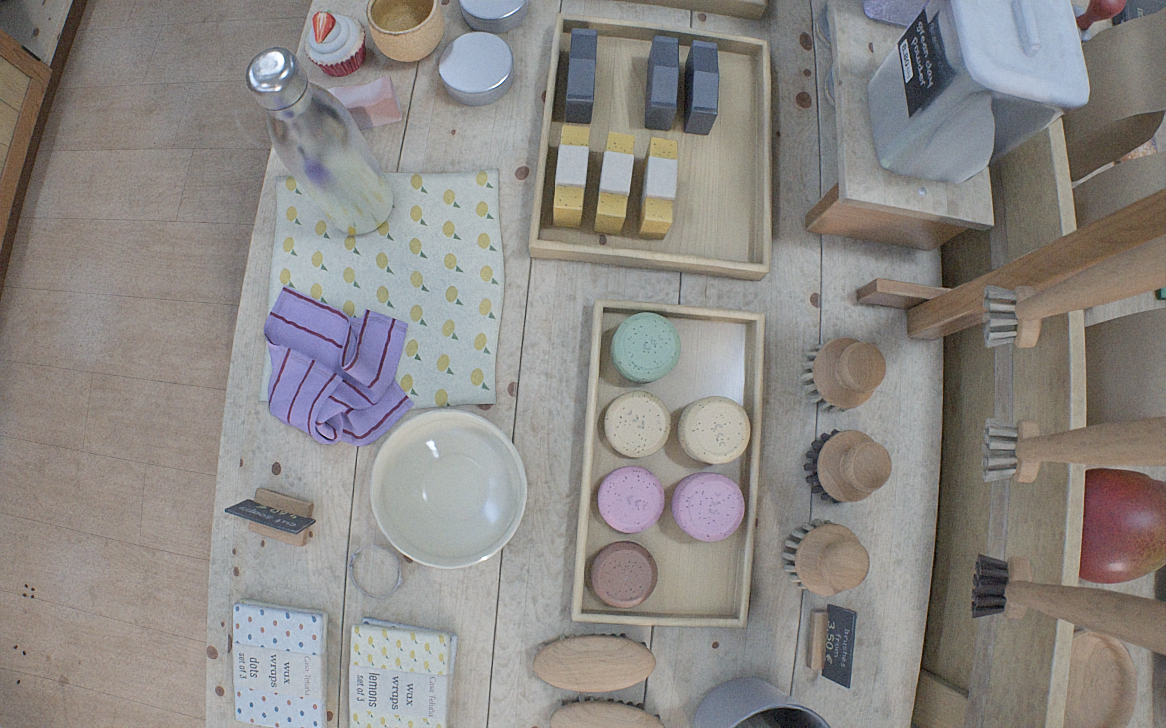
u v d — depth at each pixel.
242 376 0.665
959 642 0.634
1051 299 0.377
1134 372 0.487
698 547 0.648
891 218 0.635
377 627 0.612
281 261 0.680
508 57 0.689
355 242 0.686
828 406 0.680
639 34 0.714
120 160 1.507
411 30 0.647
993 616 0.560
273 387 0.652
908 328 0.688
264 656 0.600
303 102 0.466
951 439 0.721
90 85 1.537
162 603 1.357
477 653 0.634
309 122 0.483
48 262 1.462
